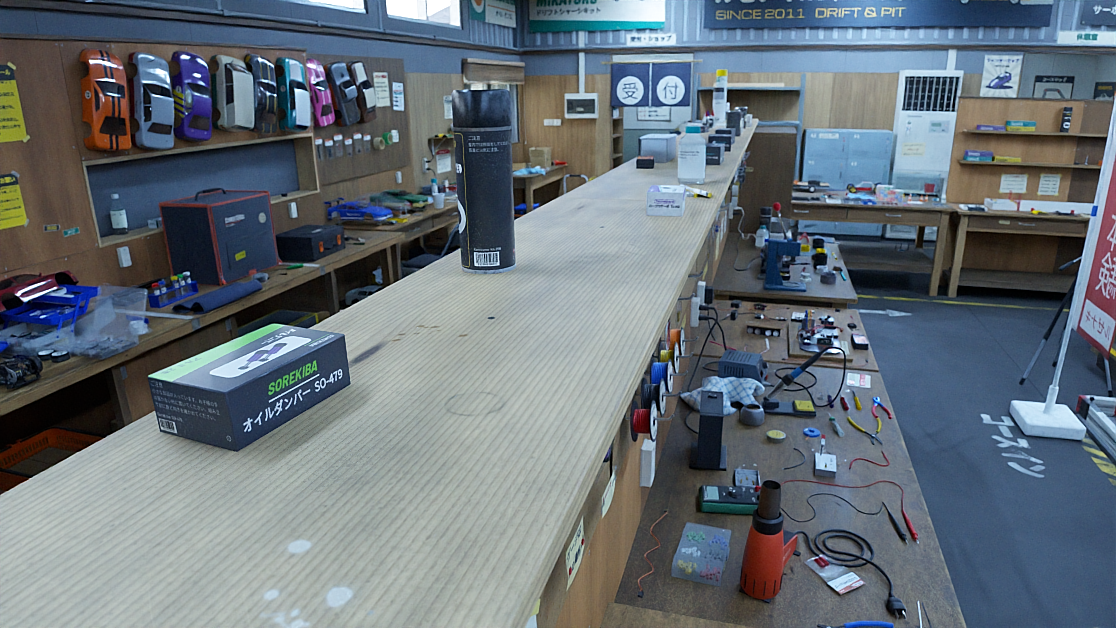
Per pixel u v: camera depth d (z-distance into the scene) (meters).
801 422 1.924
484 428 0.440
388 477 0.385
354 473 0.389
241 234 3.469
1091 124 5.299
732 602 1.252
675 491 1.607
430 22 6.279
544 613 0.803
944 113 7.100
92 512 0.351
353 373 0.528
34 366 2.319
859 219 5.628
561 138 8.695
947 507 2.800
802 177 7.644
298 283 3.562
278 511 0.354
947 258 5.857
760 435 1.857
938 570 1.314
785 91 7.785
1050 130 5.401
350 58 5.079
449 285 0.761
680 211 1.140
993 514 2.740
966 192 5.731
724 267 3.419
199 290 3.320
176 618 0.279
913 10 7.121
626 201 1.299
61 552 0.319
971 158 5.539
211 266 3.357
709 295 2.423
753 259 3.477
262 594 0.294
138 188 3.422
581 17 8.125
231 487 0.376
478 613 0.283
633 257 0.873
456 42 6.784
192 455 0.409
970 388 3.906
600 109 8.444
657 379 1.350
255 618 0.280
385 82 5.572
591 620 1.078
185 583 0.300
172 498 0.365
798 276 3.242
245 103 3.700
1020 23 6.868
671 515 1.517
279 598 0.291
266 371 0.430
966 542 2.576
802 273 3.263
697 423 1.931
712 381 2.054
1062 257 5.664
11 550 0.319
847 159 7.416
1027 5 6.799
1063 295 5.619
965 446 3.275
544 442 0.422
